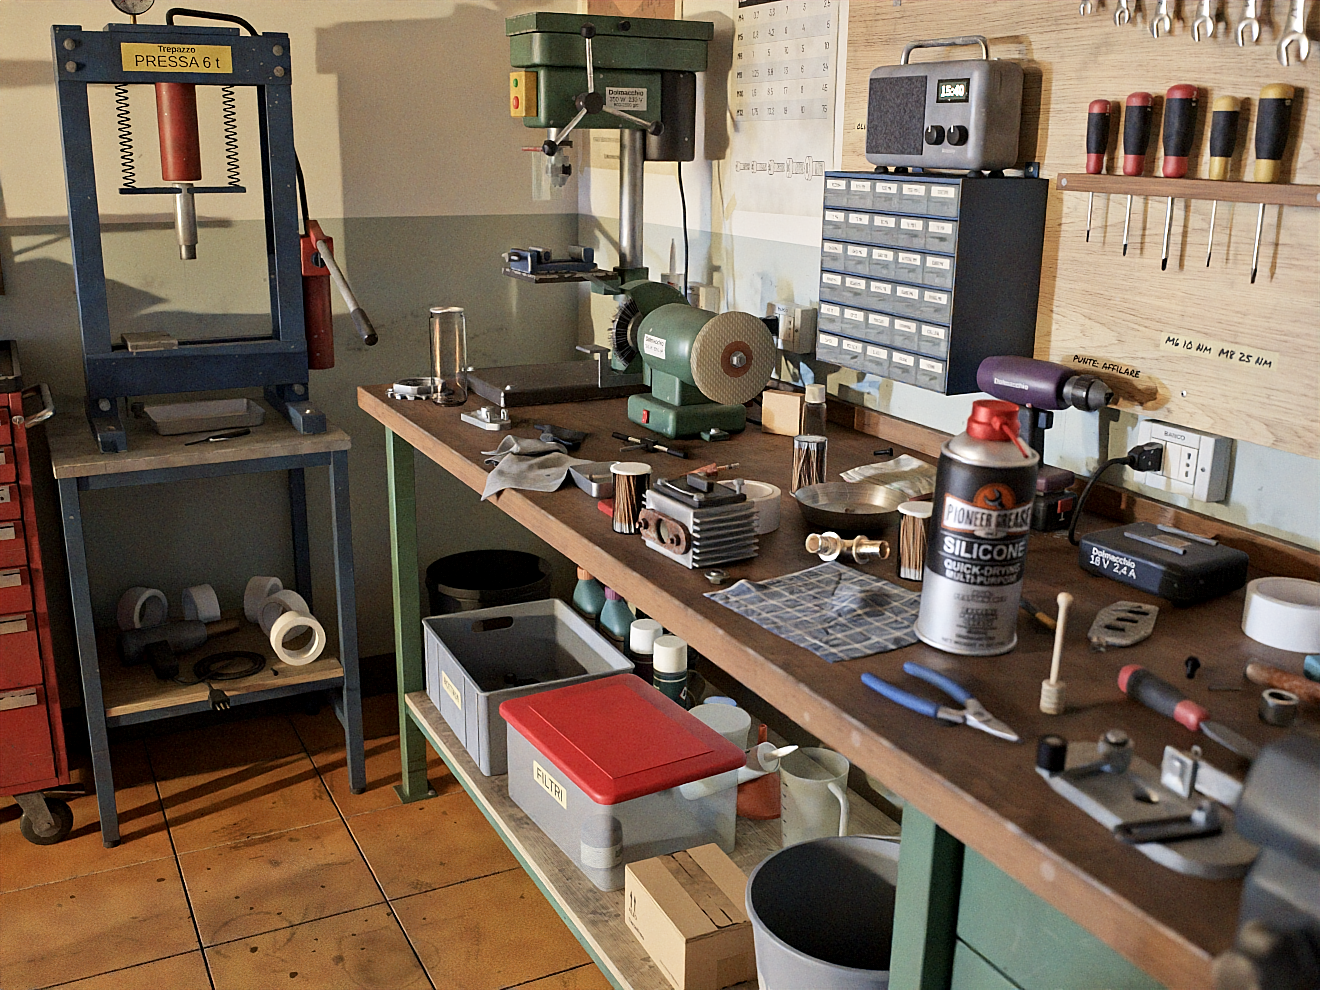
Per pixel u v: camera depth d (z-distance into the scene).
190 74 2.389
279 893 2.371
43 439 2.707
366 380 3.009
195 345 2.539
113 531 2.823
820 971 1.395
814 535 1.474
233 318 2.831
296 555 2.986
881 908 1.652
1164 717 1.104
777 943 1.429
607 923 1.883
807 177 2.257
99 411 2.476
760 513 1.594
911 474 1.833
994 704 1.127
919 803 1.023
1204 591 1.364
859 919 1.662
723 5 2.445
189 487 2.877
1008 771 1.007
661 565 1.483
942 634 1.239
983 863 1.080
